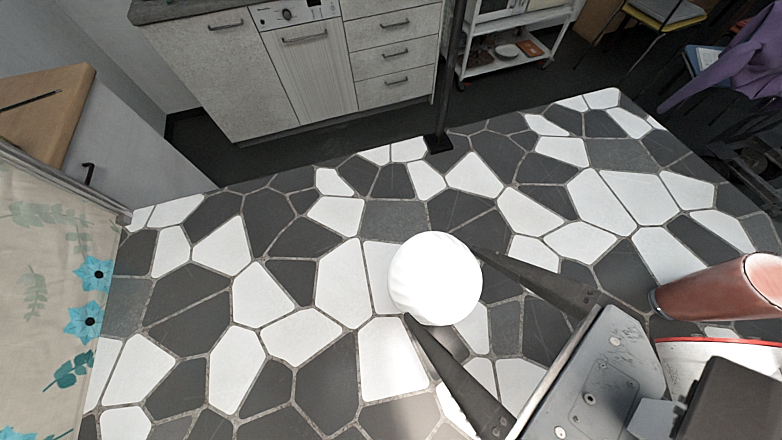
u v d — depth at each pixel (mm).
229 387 395
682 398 115
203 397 390
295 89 1593
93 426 377
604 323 180
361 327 430
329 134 1922
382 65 1642
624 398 153
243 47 1325
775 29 1111
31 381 343
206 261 495
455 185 561
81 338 411
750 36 1195
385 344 416
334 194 560
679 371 217
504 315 432
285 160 1814
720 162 1373
